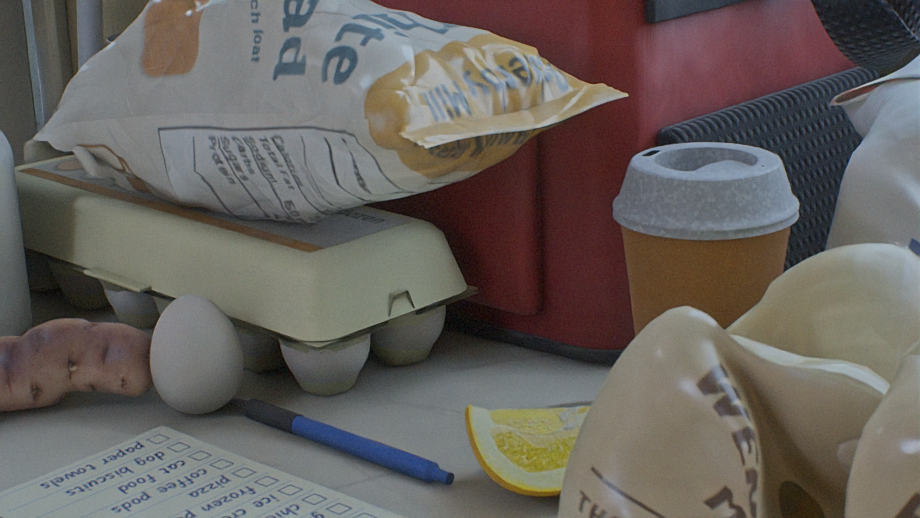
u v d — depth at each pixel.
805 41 0.861
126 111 0.829
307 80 0.718
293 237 0.792
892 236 0.729
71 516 0.672
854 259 0.581
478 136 0.678
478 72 0.686
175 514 0.671
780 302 0.597
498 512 0.663
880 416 0.468
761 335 0.598
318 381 0.777
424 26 0.722
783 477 0.543
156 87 0.820
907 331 0.561
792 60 0.855
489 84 0.682
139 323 0.881
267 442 0.738
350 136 0.685
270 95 0.744
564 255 0.803
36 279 0.945
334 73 0.697
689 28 0.784
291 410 0.772
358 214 0.825
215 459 0.721
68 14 1.617
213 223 0.820
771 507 0.524
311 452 0.726
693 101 0.797
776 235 0.675
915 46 0.833
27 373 0.762
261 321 0.774
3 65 1.651
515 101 0.691
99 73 0.847
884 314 0.564
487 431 0.663
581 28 0.762
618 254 0.791
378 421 0.756
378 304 0.774
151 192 0.855
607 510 0.533
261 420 0.755
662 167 0.680
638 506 0.529
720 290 0.673
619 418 0.539
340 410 0.770
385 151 0.680
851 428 0.516
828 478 0.535
